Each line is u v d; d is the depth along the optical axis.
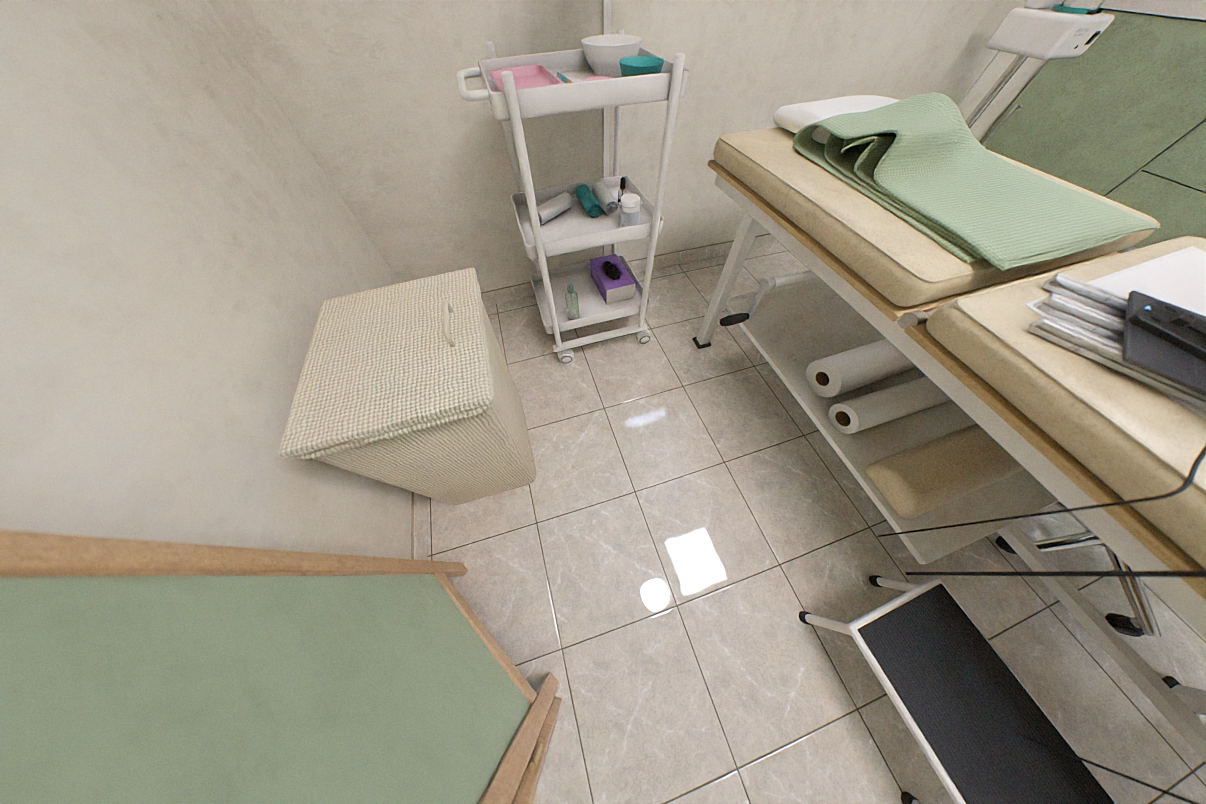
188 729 0.193
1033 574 0.414
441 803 0.286
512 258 1.303
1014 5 1.021
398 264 1.173
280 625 0.302
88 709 0.167
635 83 0.589
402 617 0.472
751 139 0.791
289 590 0.344
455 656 0.499
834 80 1.072
